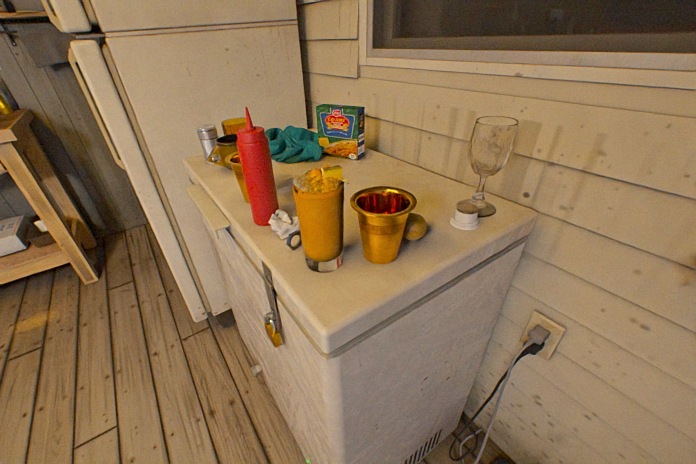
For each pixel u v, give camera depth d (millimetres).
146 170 992
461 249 494
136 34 835
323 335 383
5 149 1389
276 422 1120
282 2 984
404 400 635
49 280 1888
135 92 887
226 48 958
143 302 1675
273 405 1171
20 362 1406
